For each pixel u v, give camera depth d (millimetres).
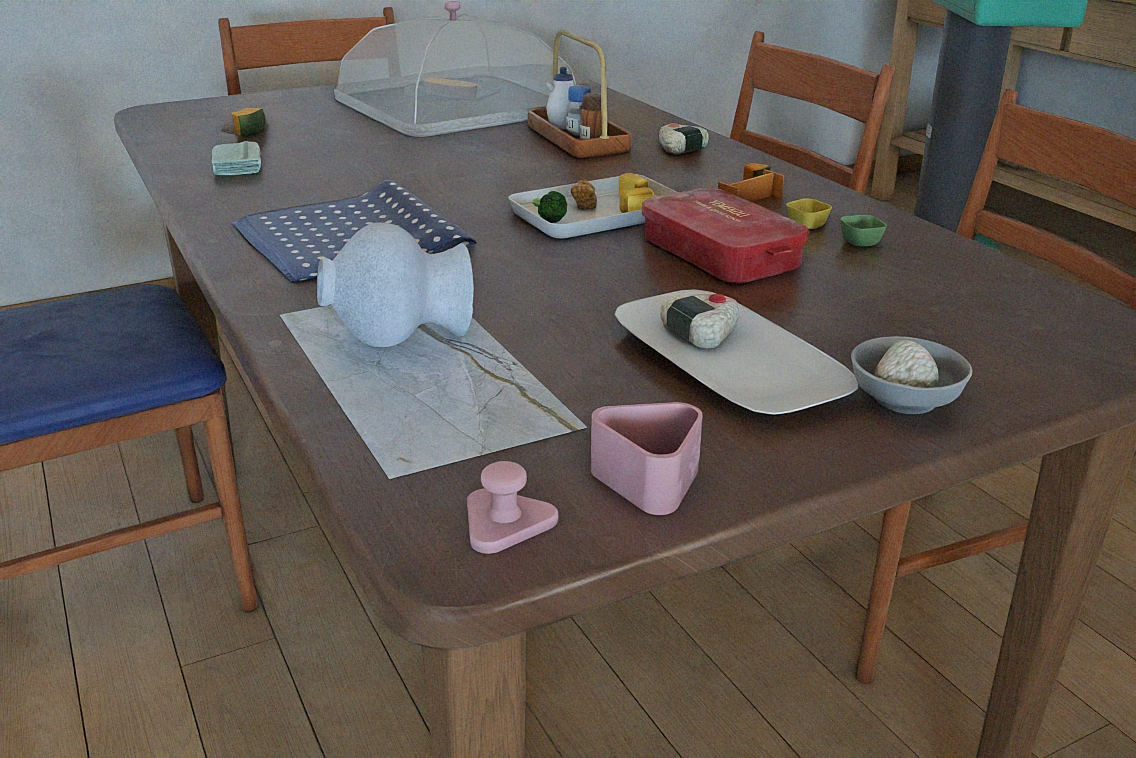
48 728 1597
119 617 1821
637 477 800
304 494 2155
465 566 749
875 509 858
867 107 1991
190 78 2782
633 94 3416
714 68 3515
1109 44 2874
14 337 1695
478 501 803
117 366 1610
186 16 2715
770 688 1682
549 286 1191
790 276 1220
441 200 1452
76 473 2218
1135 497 2155
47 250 2797
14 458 1520
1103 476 1119
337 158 1627
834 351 1050
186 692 1667
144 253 2918
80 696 1656
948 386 906
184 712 1629
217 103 1936
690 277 1216
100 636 1778
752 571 1942
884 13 3743
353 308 995
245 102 1942
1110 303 1158
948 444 896
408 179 1535
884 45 3803
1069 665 1726
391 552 762
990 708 1328
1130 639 1781
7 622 1806
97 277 2886
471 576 739
